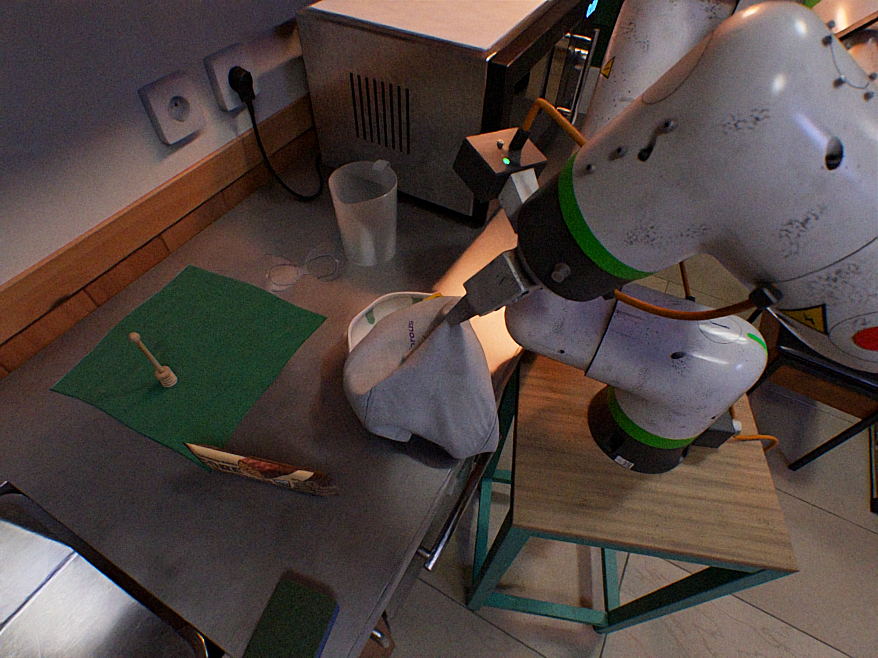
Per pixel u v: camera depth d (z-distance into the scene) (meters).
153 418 0.624
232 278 0.787
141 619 0.644
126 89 0.675
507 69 0.660
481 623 1.260
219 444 0.603
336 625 0.484
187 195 0.826
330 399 0.649
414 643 1.230
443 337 0.555
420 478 0.582
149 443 0.604
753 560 0.615
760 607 1.297
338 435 0.616
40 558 0.644
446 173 0.839
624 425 0.651
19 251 0.637
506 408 1.042
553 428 0.728
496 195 0.397
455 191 0.857
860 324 0.257
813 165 0.217
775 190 0.226
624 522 0.642
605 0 2.374
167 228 0.826
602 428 0.698
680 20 0.514
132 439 0.607
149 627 0.639
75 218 0.684
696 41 0.530
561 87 0.962
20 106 0.575
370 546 0.532
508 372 0.684
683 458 0.689
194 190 0.834
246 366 0.679
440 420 0.567
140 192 0.755
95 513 0.548
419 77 0.734
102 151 0.680
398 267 0.814
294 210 0.905
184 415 0.628
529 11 0.774
